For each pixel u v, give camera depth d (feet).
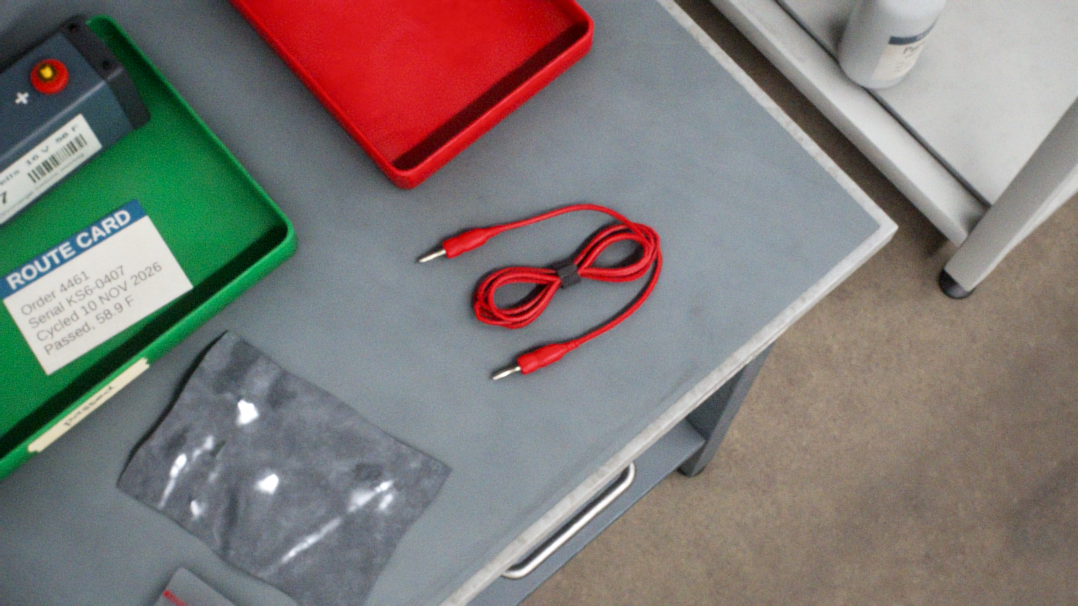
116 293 3.220
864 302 5.946
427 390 3.180
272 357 3.199
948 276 5.946
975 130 5.595
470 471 3.130
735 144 3.354
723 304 3.243
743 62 6.251
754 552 5.650
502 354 3.205
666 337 3.220
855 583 5.620
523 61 3.395
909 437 5.786
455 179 3.323
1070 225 6.050
